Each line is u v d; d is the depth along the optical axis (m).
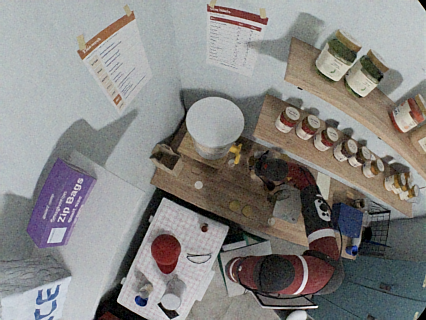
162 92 0.713
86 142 0.403
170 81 0.734
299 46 0.367
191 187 0.982
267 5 0.333
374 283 0.704
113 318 0.635
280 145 0.587
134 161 0.729
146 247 0.899
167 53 0.592
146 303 0.705
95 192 0.323
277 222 0.914
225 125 0.684
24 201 0.231
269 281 0.290
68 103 0.293
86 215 0.304
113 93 0.428
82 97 0.327
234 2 0.363
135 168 0.763
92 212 0.307
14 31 0.094
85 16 0.210
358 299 0.755
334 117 0.586
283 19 0.353
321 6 0.256
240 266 0.452
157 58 0.550
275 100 0.658
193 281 0.832
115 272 0.897
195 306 1.401
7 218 0.181
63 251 0.267
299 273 0.265
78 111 0.333
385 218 1.104
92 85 0.341
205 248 0.911
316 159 0.567
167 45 0.561
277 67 0.529
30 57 0.152
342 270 0.260
